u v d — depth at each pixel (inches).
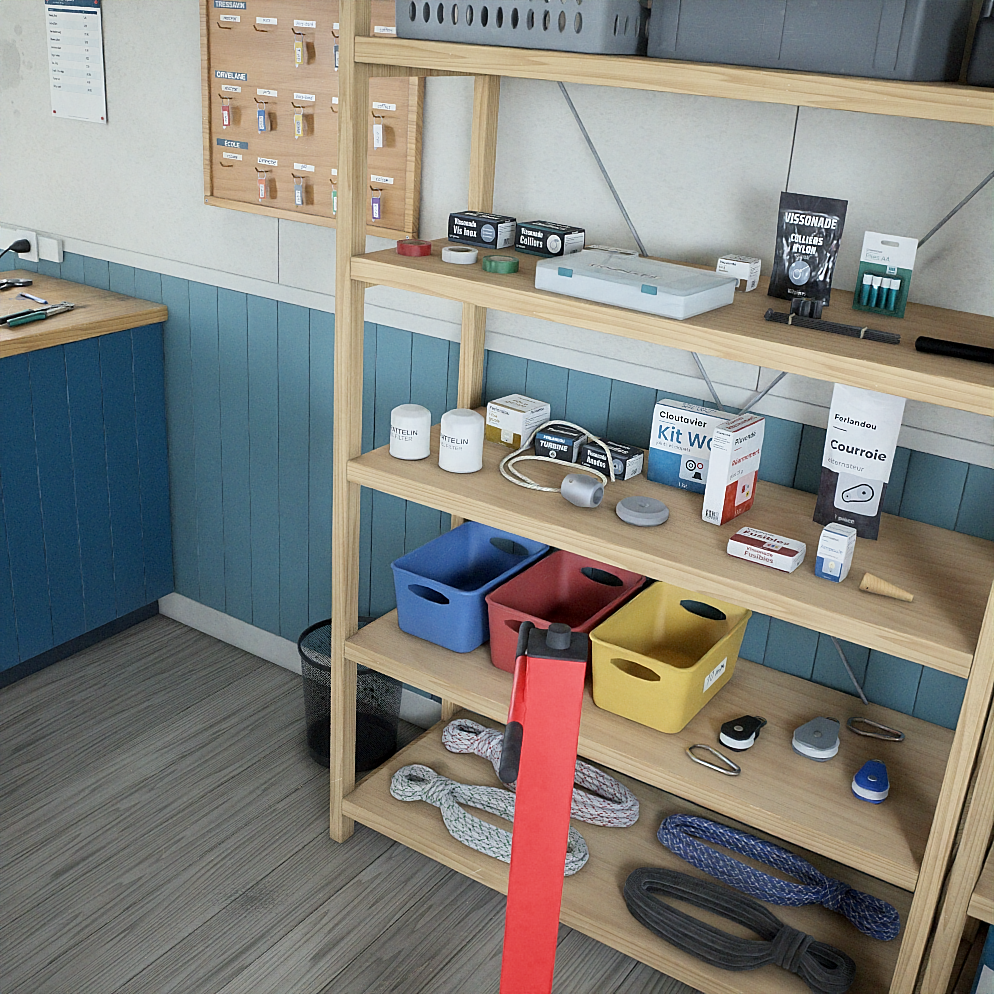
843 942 86.05
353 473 86.88
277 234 108.97
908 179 77.46
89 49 115.17
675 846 93.81
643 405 93.01
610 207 89.82
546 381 97.31
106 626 128.47
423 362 103.77
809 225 74.76
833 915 88.65
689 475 84.92
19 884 93.00
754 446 80.32
